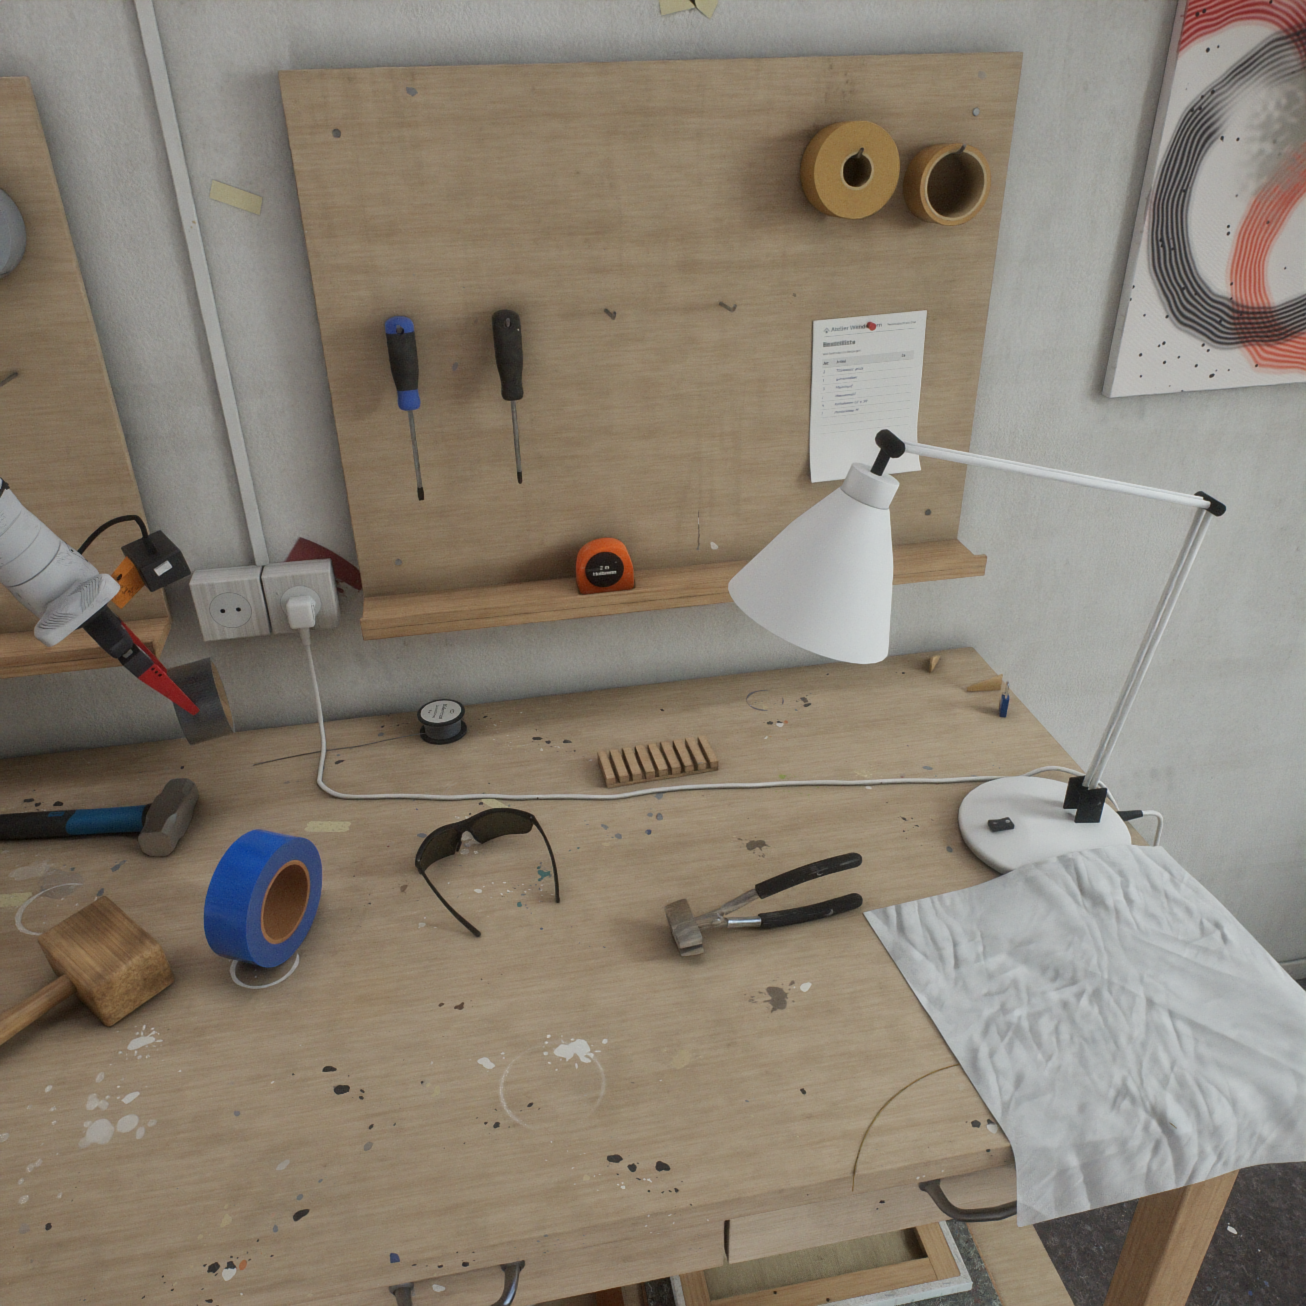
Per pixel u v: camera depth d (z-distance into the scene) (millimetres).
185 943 1170
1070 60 1299
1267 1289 1730
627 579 1427
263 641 1467
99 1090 1012
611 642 1570
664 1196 914
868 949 1148
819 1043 1045
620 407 1370
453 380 1314
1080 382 1509
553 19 1177
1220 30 1294
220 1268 867
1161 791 1933
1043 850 1244
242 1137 967
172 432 1312
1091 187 1378
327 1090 1008
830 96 1239
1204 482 1629
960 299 1385
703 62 1197
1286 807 2016
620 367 1345
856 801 1361
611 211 1254
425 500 1381
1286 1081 997
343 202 1197
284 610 1407
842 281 1345
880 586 1025
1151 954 1134
